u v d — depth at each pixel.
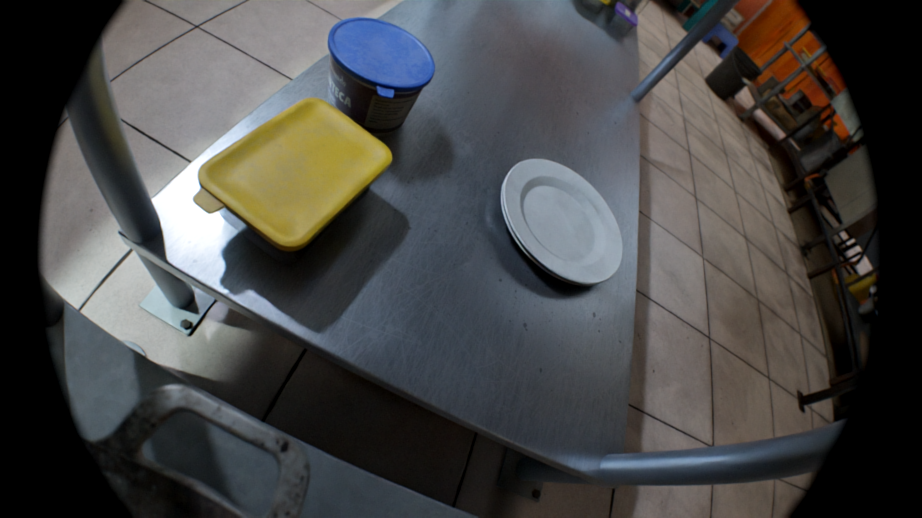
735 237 1.445
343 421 0.560
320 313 0.408
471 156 0.636
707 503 0.770
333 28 0.477
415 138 0.599
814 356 1.334
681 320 1.029
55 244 0.476
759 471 0.288
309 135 0.418
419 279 0.481
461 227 0.552
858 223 1.581
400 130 0.593
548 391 0.484
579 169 0.759
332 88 0.510
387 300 0.449
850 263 1.495
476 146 0.654
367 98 0.490
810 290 1.608
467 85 0.732
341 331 0.409
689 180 1.488
